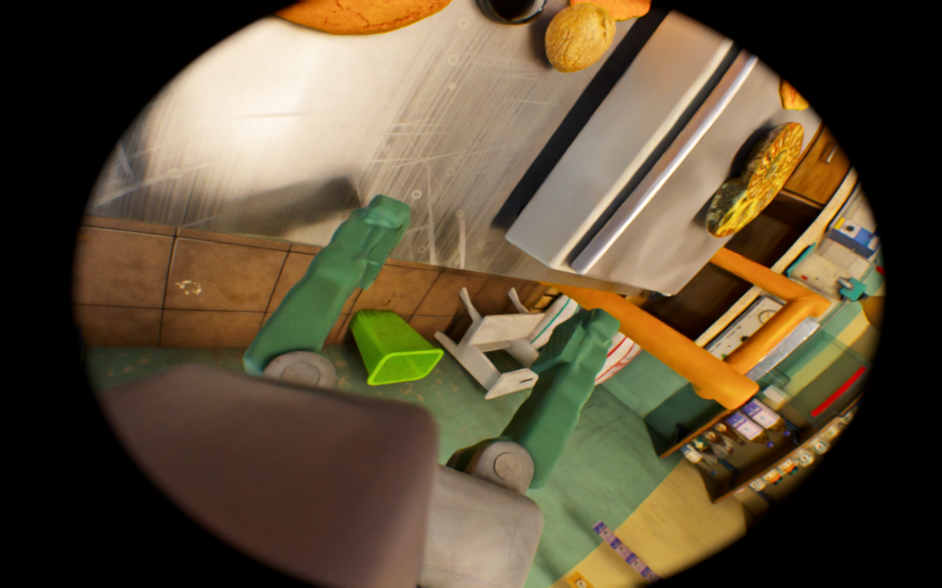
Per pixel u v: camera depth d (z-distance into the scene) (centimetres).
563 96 19.0
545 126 20.0
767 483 141.9
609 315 15.1
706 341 134.0
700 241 26.2
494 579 6.4
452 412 136.4
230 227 14.8
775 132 17.4
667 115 16.3
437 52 13.9
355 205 17.5
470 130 17.7
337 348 141.8
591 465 140.7
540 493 115.0
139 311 88.7
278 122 12.8
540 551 92.1
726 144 17.6
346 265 11.8
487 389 149.3
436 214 20.6
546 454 10.5
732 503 151.2
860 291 106.1
